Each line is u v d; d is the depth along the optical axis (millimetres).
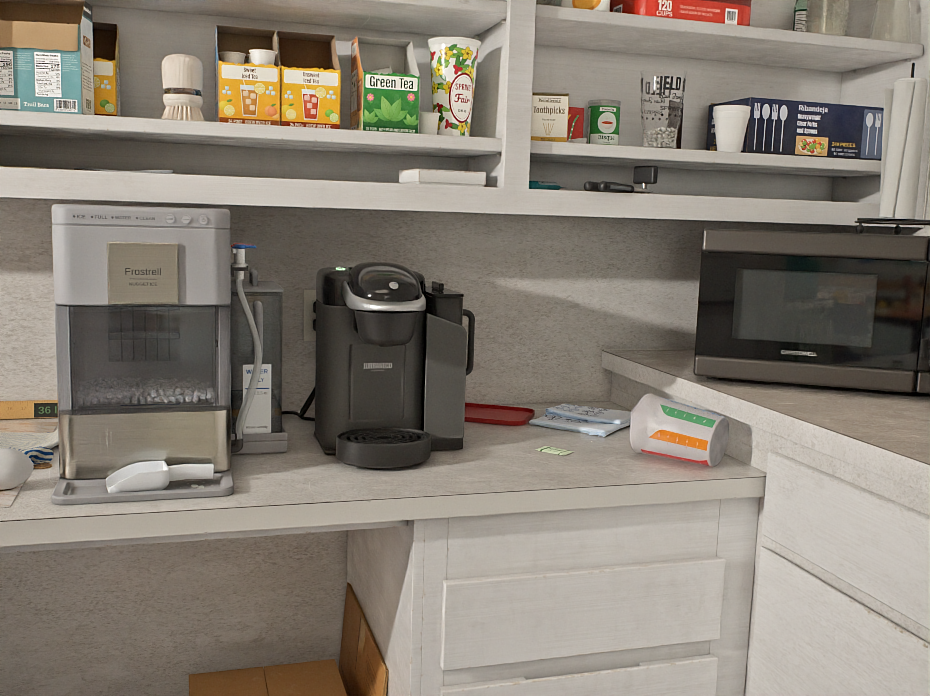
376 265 1622
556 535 1589
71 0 1612
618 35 1967
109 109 1720
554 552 1593
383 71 1876
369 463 1593
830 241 1744
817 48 2038
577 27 1898
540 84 2124
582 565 1612
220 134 1675
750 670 1734
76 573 1989
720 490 1634
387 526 1539
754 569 1719
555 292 2215
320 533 2133
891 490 1382
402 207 1769
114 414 1455
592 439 1887
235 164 1957
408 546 1550
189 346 1663
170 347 1654
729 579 1705
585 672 1629
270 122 1733
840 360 1768
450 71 1829
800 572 1560
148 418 1471
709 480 1624
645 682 1661
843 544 1457
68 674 2015
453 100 1841
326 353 1695
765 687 1658
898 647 1345
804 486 1548
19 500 1387
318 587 2150
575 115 2080
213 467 1485
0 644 1965
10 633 1968
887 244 1715
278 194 1699
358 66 1805
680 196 1935
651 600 1640
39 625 1982
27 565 1958
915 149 1869
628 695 1654
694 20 1926
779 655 1618
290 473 1575
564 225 2197
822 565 1505
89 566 1995
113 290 1424
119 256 1419
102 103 1715
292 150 1986
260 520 1405
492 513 1514
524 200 1837
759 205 1992
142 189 1631
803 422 1530
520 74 1798
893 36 2177
